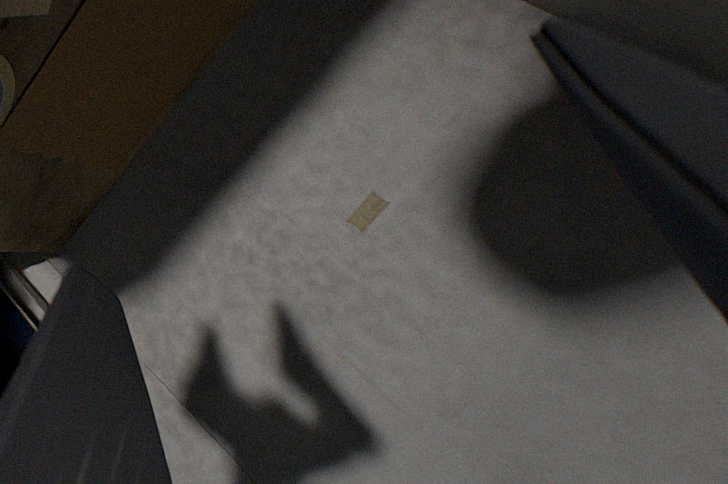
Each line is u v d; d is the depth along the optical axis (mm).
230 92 694
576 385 511
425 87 589
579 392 510
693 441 471
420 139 588
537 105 541
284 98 661
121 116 596
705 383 470
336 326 614
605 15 490
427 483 562
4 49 395
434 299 571
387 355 588
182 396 694
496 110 557
